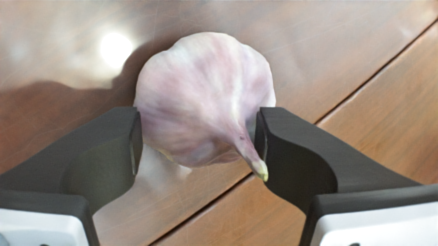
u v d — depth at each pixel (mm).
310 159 101
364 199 64
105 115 120
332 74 195
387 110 224
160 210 173
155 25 148
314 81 191
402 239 60
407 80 226
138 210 168
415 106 238
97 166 103
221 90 123
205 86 122
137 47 148
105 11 138
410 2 210
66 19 132
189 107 122
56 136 143
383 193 65
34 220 56
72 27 134
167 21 150
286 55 179
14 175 83
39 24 128
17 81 130
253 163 108
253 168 108
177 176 172
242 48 134
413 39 220
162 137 128
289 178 110
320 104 197
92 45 140
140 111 131
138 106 132
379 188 82
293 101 188
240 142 115
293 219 213
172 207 175
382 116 223
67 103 142
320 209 62
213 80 122
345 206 62
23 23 125
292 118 120
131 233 170
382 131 227
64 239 56
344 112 206
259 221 202
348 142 215
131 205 166
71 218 58
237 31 164
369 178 86
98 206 108
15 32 125
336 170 90
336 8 184
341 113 206
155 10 146
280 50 177
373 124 221
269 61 176
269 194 199
